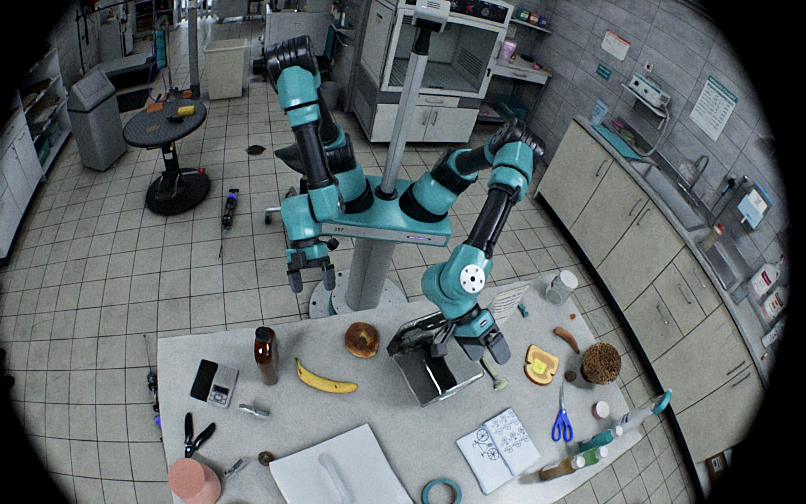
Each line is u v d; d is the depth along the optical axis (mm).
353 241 2335
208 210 2284
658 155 2207
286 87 724
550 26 2965
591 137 2280
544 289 1263
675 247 1732
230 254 2088
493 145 795
